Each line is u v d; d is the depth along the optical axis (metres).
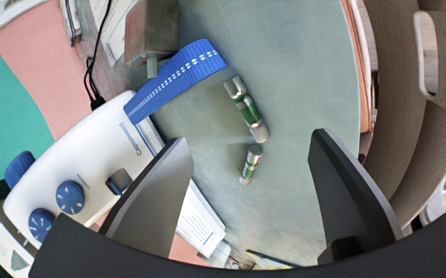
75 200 0.125
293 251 0.258
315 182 0.065
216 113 0.152
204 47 0.095
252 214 0.242
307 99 0.096
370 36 0.406
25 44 0.150
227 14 0.087
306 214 0.168
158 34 0.088
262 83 0.108
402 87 0.089
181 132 0.209
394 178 0.117
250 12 0.079
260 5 0.073
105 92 0.314
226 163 0.194
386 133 0.130
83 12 0.172
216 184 0.244
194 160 0.236
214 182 0.243
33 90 0.228
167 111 0.198
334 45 0.066
